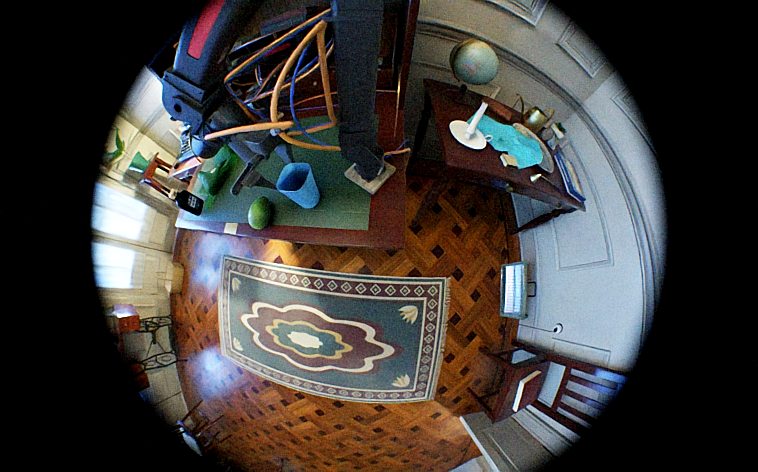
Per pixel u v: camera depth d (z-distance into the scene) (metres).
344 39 0.080
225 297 0.927
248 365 0.779
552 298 0.687
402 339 0.935
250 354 0.816
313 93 0.494
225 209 0.348
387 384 0.832
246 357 0.801
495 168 0.426
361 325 0.956
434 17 0.262
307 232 0.339
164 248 0.845
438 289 1.028
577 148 0.454
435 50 0.433
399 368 0.873
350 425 0.692
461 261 1.087
